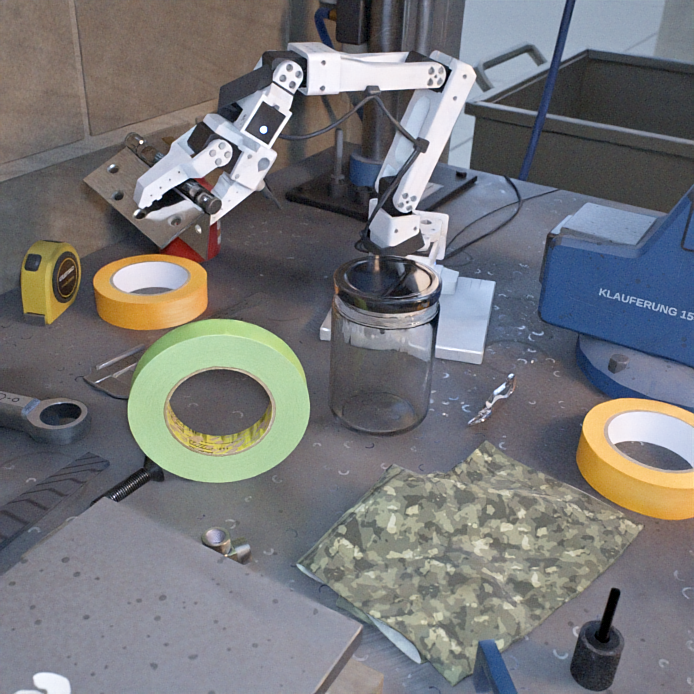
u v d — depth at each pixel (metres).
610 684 0.492
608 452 0.642
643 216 0.800
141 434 0.606
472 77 0.743
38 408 0.678
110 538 0.521
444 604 0.527
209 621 0.469
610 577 0.570
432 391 0.758
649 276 0.729
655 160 1.413
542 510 0.609
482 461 0.664
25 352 0.789
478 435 0.705
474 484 0.642
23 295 0.825
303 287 0.930
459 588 0.536
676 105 1.993
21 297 0.883
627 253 0.734
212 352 0.579
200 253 0.732
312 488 0.638
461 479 0.644
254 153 0.710
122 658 0.445
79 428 0.664
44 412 0.676
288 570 0.564
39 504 0.600
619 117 2.074
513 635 0.514
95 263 0.961
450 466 0.667
